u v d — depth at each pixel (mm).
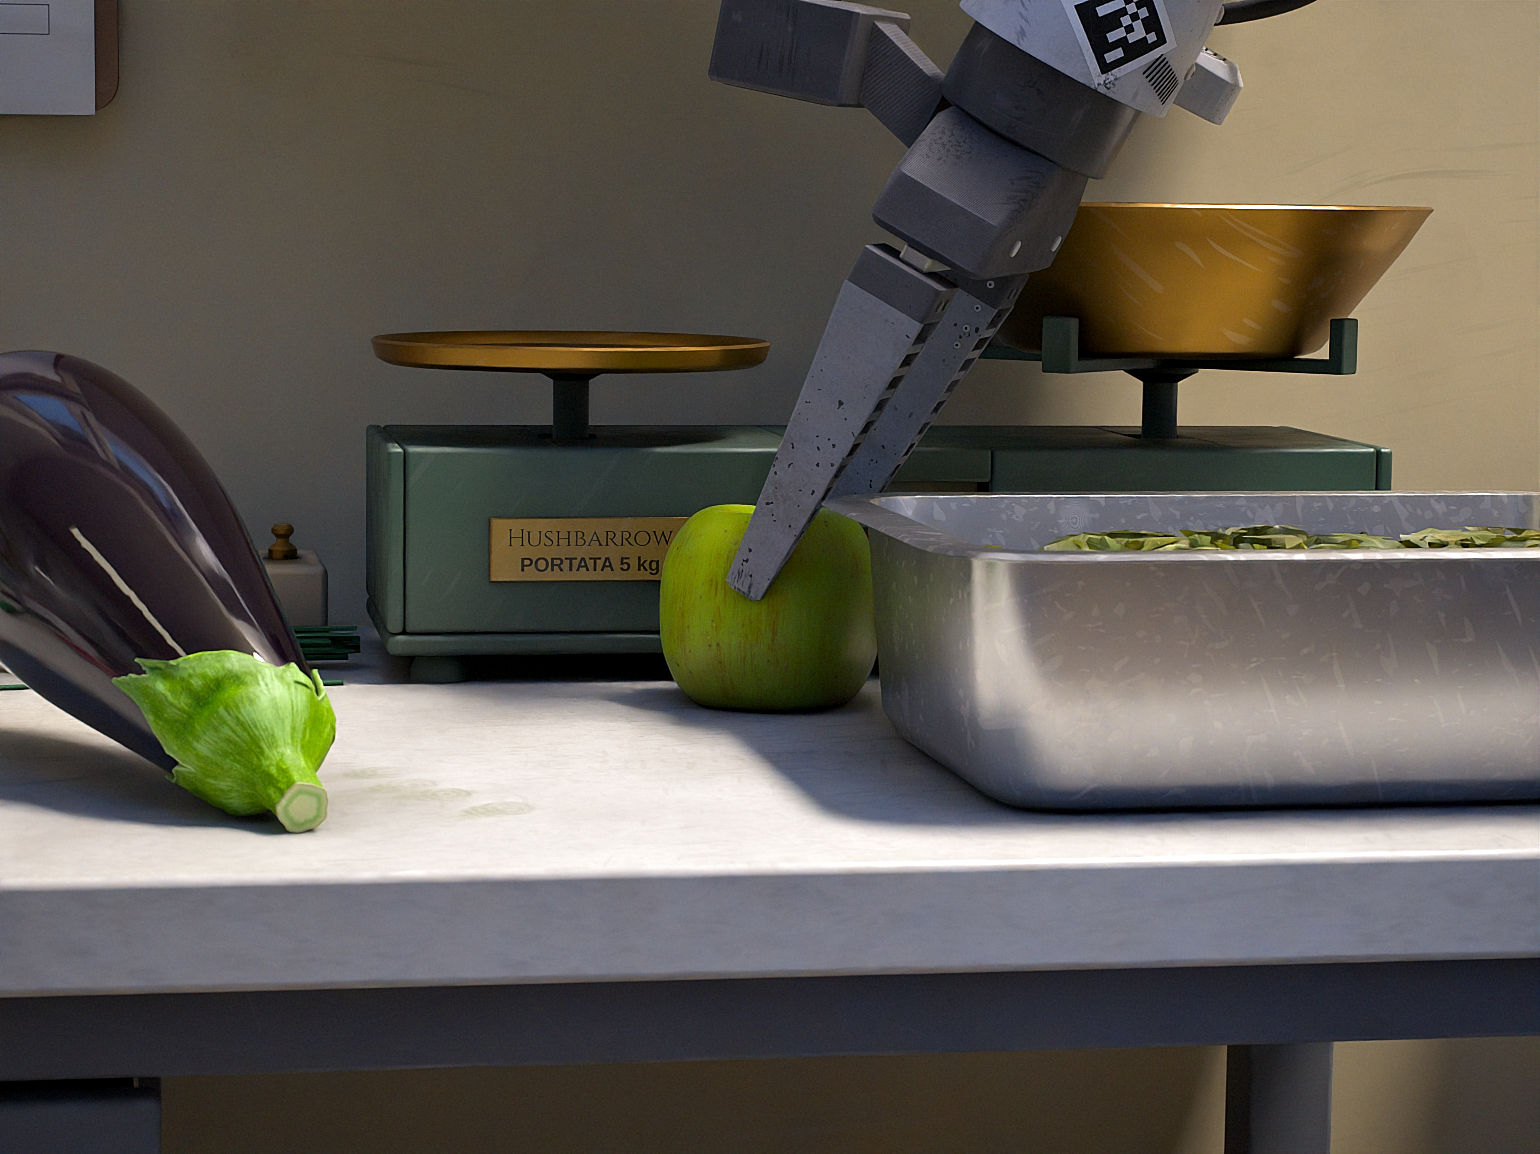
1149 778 978
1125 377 1443
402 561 1213
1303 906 930
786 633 1149
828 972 911
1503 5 1453
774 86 1128
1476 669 990
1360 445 1281
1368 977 973
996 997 955
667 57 1396
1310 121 1444
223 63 1367
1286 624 977
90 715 983
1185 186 1438
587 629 1226
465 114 1385
